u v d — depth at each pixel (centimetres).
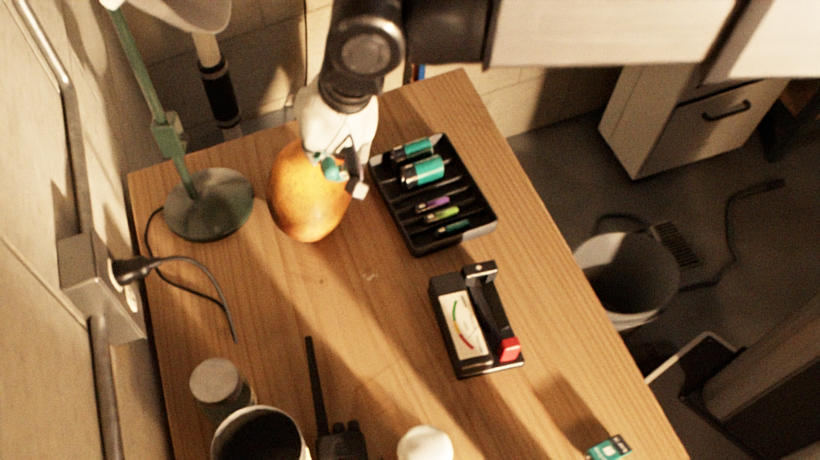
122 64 129.4
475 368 65.9
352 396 70.2
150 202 88.3
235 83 153.2
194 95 153.6
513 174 78.7
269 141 88.9
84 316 57.9
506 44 41.8
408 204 79.4
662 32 39.1
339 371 71.8
